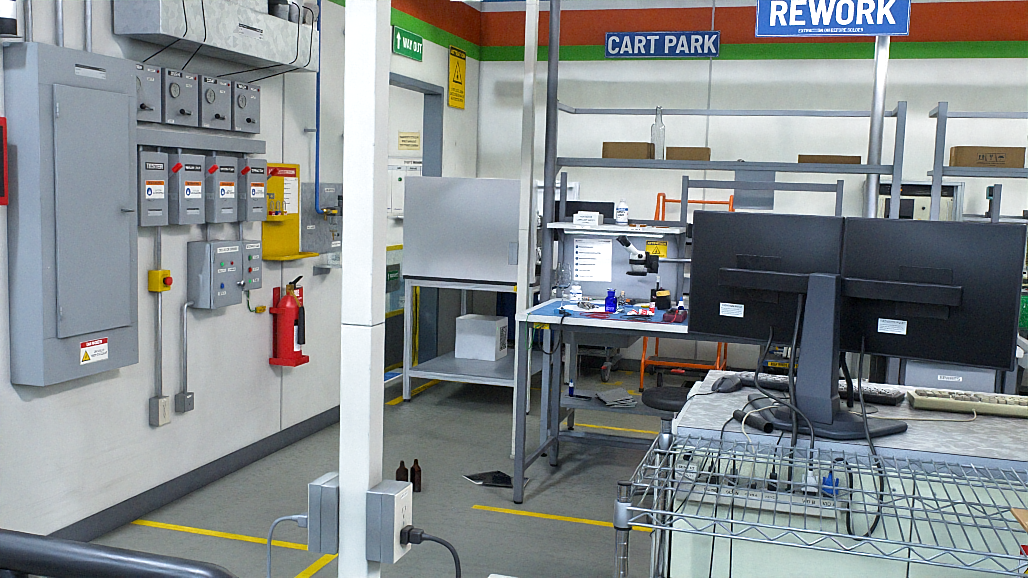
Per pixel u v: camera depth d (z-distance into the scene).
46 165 3.399
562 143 7.957
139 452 4.206
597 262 5.065
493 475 4.954
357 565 1.623
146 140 3.988
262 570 3.692
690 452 2.177
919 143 7.175
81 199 3.553
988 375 3.950
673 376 7.794
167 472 4.402
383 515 1.590
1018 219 6.749
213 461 4.736
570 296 4.913
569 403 5.350
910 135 7.188
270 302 5.161
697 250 2.436
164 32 3.823
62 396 3.745
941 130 4.603
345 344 1.592
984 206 7.087
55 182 3.437
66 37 3.652
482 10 8.051
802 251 2.271
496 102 8.088
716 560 2.198
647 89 7.717
